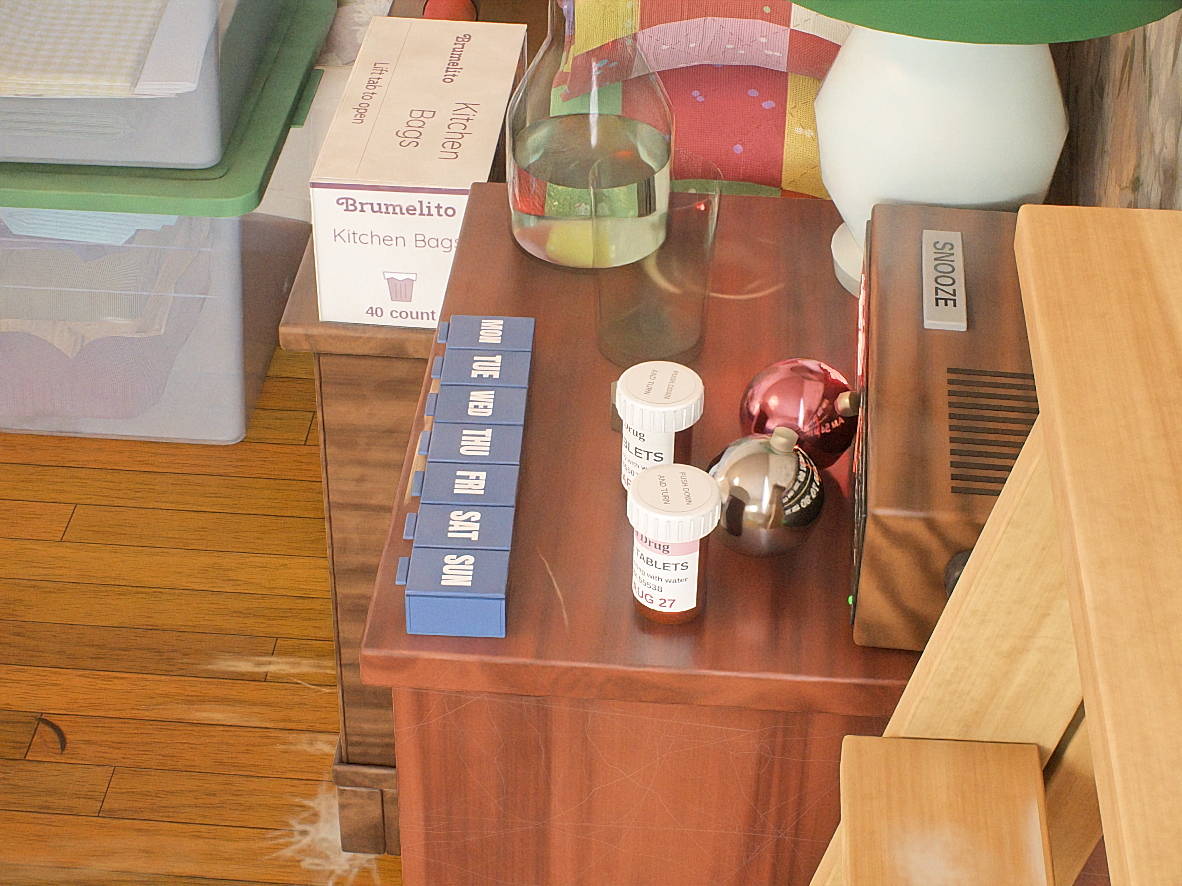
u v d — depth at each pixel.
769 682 0.958
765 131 1.365
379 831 1.709
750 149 1.362
